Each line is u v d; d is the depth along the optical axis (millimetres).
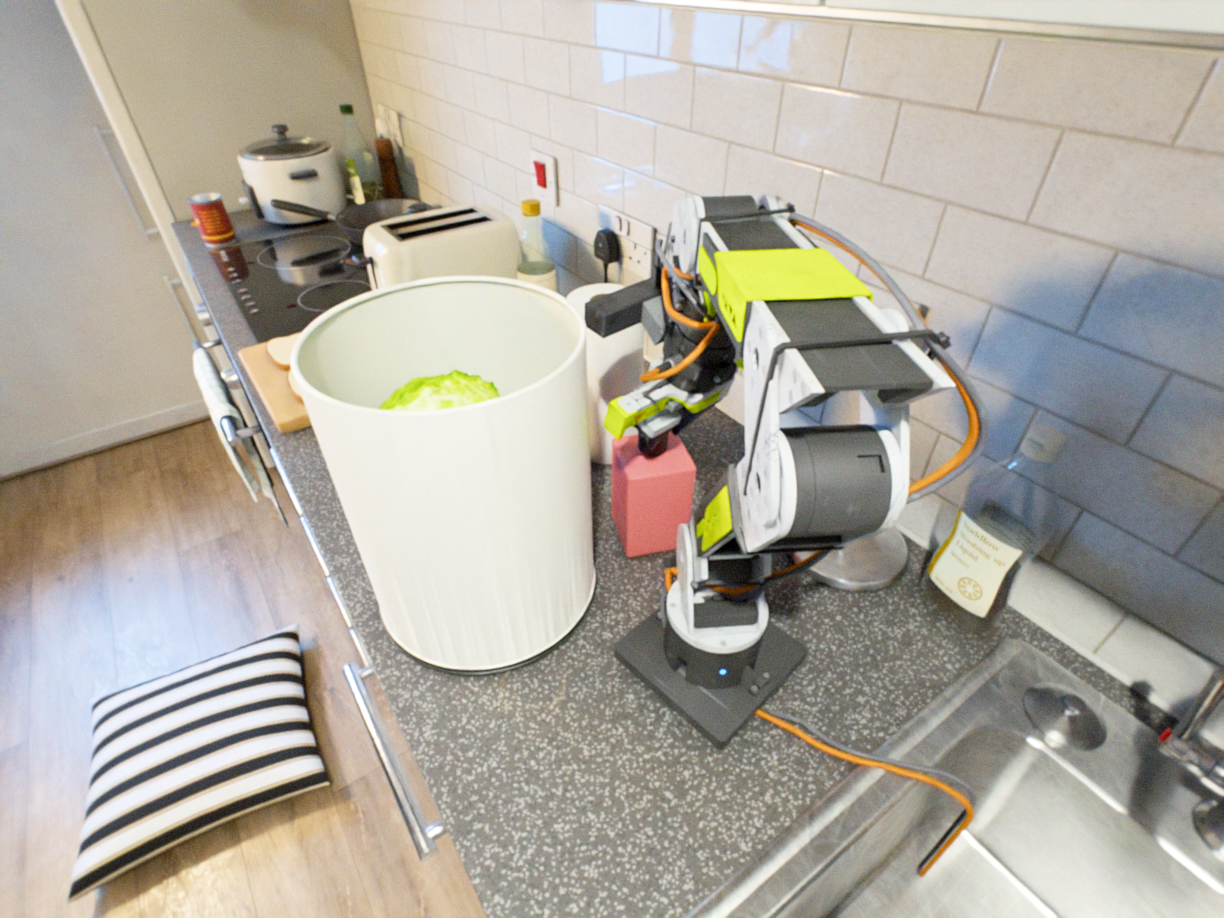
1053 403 587
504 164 1300
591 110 996
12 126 1861
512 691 623
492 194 1397
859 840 522
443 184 1608
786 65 686
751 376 328
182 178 1675
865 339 287
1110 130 481
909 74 585
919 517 761
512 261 1153
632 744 580
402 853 1338
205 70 1588
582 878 497
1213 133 436
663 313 599
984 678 626
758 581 562
